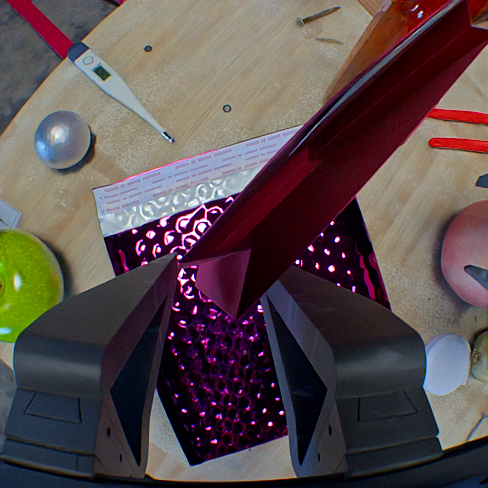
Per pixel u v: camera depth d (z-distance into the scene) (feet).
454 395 0.982
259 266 0.341
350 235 0.961
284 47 1.014
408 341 0.244
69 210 0.937
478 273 0.442
